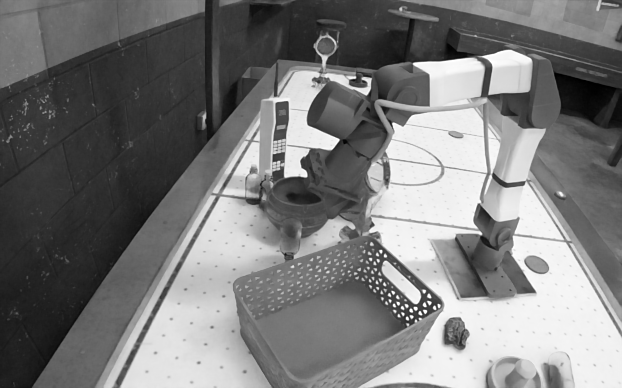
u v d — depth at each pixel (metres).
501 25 4.676
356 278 0.763
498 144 1.442
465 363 0.606
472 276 0.779
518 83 0.539
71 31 1.012
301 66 2.042
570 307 0.726
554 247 0.902
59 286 1.142
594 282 0.797
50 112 0.999
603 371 0.589
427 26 4.835
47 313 1.082
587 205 2.708
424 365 0.600
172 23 1.691
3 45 0.773
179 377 0.542
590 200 2.785
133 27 1.363
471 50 4.323
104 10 1.151
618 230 2.444
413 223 0.939
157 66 1.638
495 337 0.655
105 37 1.197
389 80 0.513
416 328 0.544
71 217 1.182
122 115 1.422
